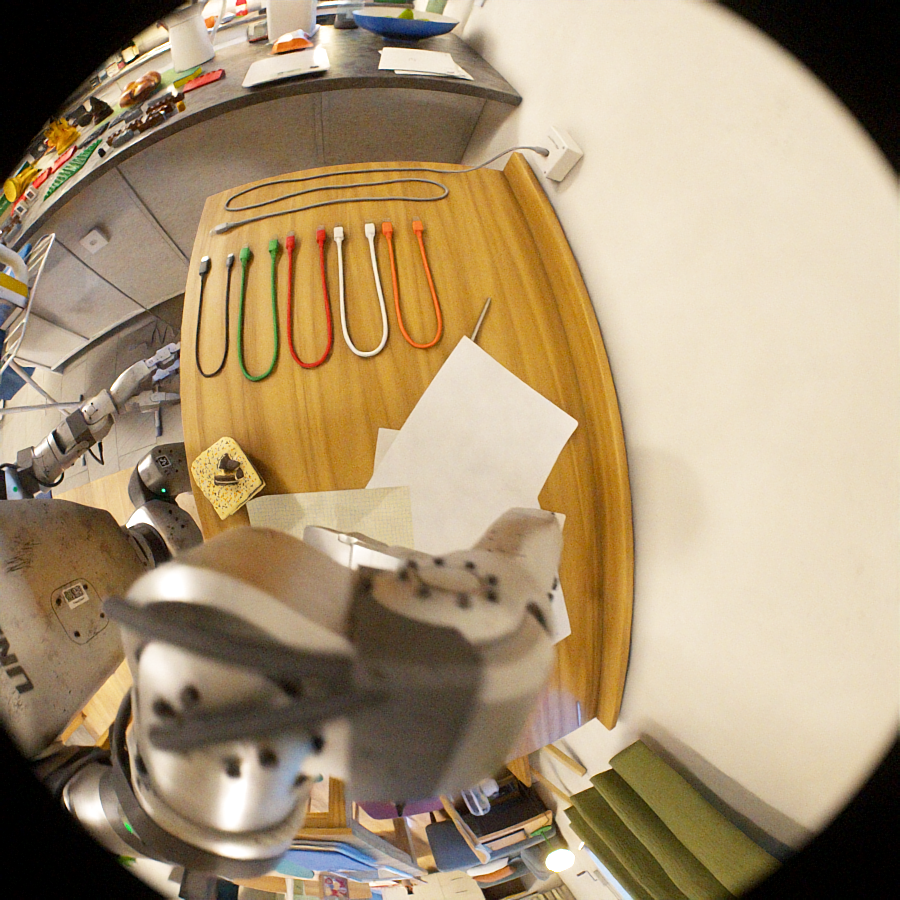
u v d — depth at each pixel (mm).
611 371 407
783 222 87
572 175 311
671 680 319
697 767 194
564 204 361
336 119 360
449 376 378
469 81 247
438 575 64
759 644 178
